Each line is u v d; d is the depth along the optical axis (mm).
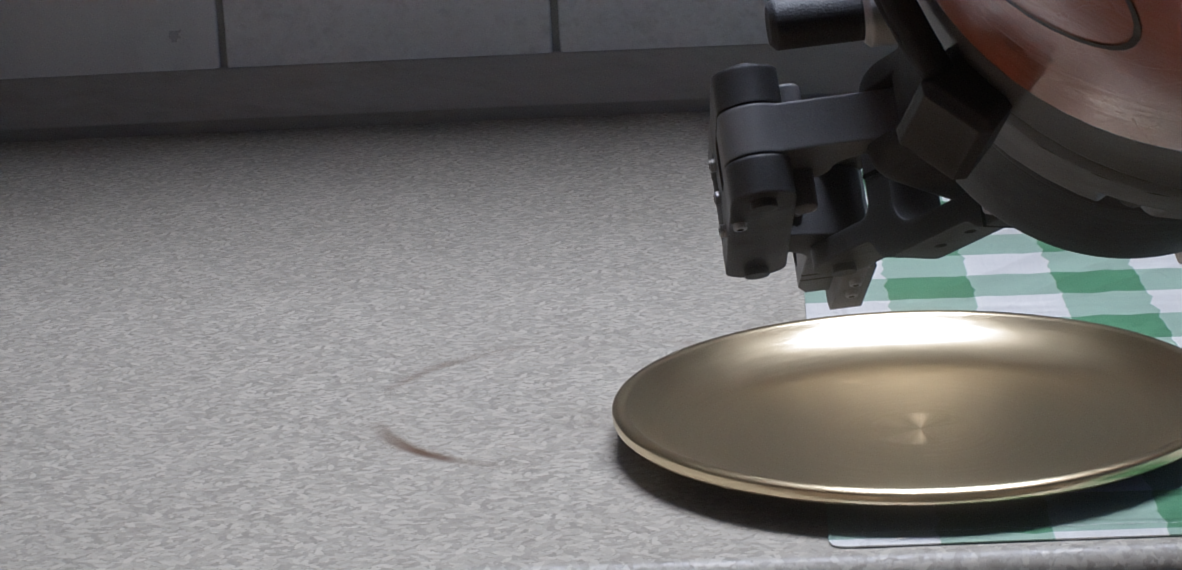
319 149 1183
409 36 1231
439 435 773
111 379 847
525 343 862
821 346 816
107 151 1206
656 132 1180
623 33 1226
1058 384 781
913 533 671
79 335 900
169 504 725
